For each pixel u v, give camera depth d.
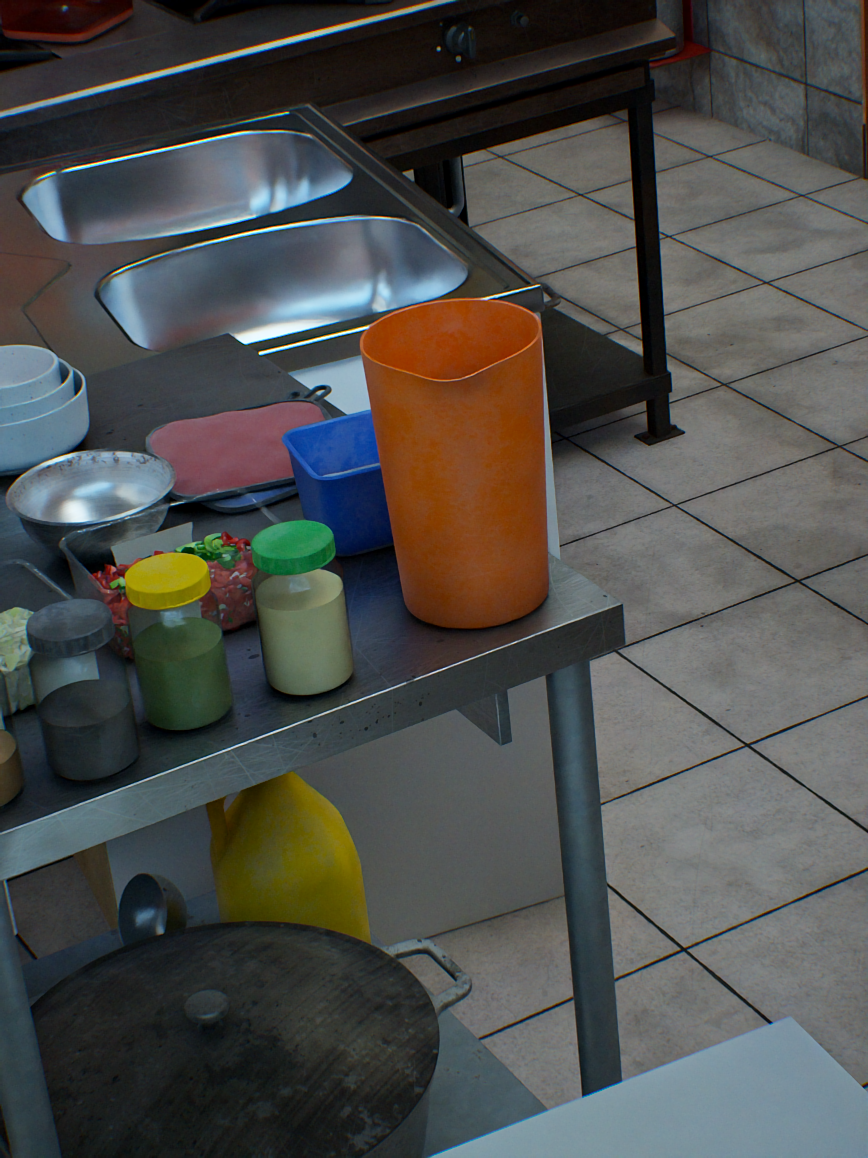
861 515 4.133
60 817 1.949
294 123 3.529
